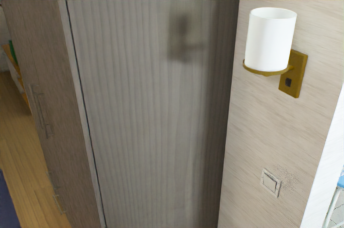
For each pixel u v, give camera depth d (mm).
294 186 1147
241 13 1108
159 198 1375
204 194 1513
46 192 2592
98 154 1116
